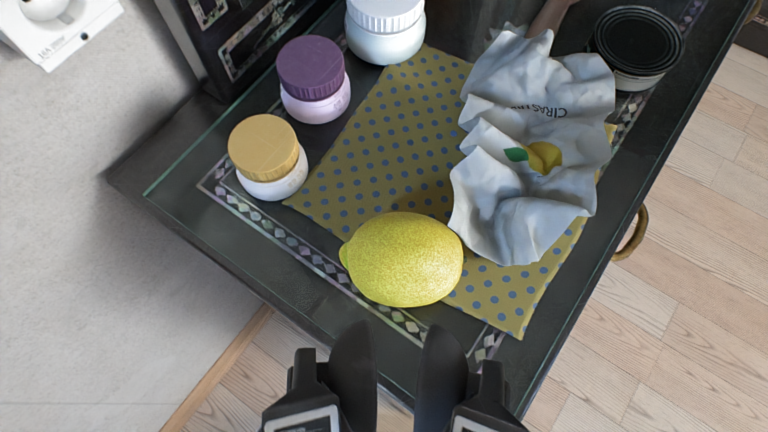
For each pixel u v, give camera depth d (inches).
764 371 40.85
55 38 11.84
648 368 40.96
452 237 13.47
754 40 52.94
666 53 17.33
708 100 51.58
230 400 40.12
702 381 40.55
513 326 14.72
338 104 17.03
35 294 18.07
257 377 40.82
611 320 42.55
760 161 48.67
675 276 44.08
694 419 39.42
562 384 40.48
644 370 40.90
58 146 15.30
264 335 42.18
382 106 17.90
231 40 16.29
